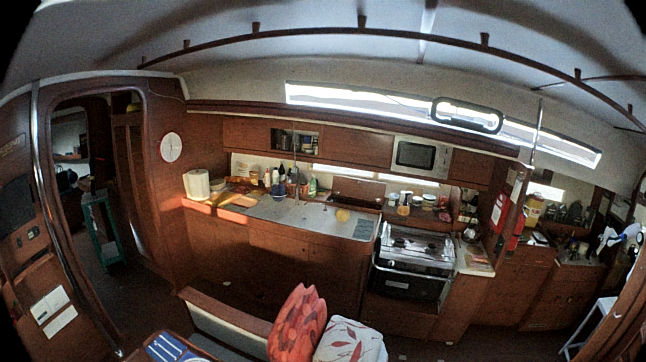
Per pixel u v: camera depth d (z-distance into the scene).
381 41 0.923
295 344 0.843
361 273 1.705
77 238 2.291
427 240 1.902
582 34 0.270
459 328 1.627
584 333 1.325
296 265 1.852
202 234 2.087
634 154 0.809
